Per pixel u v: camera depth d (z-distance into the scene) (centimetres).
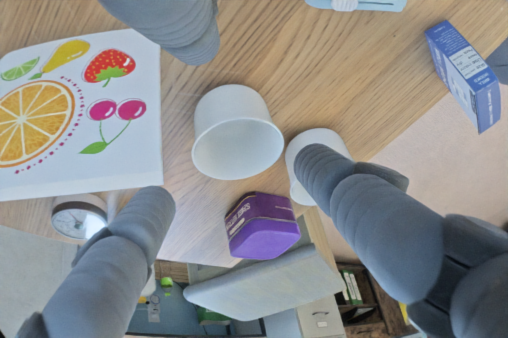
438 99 43.2
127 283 6.9
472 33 35.2
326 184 9.3
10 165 18.4
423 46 35.8
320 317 203.4
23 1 22.4
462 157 207.8
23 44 25.7
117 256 7.4
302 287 120.3
